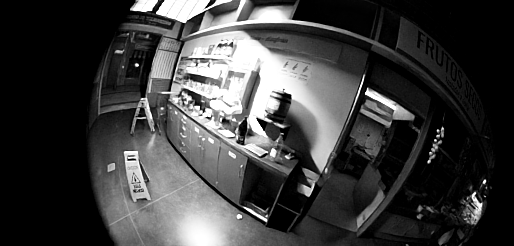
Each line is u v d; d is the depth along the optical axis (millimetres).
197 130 1397
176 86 2221
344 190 2860
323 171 1476
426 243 1060
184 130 1527
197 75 1883
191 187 1356
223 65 1651
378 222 1425
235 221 1247
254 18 1354
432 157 865
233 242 972
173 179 1265
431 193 1480
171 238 584
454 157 1057
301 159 1531
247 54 1500
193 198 1223
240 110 1384
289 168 1201
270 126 1577
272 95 1214
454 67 416
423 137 1036
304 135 1470
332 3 959
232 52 1566
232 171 1297
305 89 1373
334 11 1038
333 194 2564
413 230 1208
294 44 1279
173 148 1817
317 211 1926
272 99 1213
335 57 1182
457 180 633
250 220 1357
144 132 1570
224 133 1368
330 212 1979
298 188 1231
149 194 784
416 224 1185
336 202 2311
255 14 1334
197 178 1567
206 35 1667
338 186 2968
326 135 1395
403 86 1099
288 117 1489
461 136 829
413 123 1393
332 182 3074
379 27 768
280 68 1407
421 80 856
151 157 1264
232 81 1630
